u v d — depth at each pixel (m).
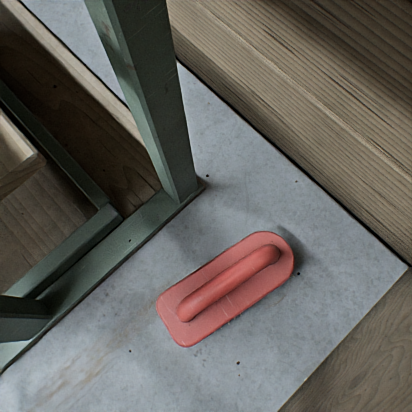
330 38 0.305
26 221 0.491
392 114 0.311
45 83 0.553
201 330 0.402
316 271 0.468
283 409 0.408
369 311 0.445
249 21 0.371
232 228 0.489
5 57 0.569
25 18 0.590
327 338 0.445
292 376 0.434
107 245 0.471
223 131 0.530
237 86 0.485
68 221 0.489
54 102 0.542
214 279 0.373
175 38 0.526
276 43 0.363
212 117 0.537
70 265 0.465
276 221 0.489
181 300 0.412
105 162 0.511
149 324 0.458
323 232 0.482
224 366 0.441
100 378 0.443
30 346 0.451
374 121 0.334
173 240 0.487
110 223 0.460
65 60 0.563
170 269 0.477
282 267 0.418
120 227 0.477
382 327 0.366
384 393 0.258
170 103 0.286
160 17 0.212
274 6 0.329
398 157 0.343
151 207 0.483
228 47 0.435
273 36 0.359
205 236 0.487
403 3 0.239
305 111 0.406
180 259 0.480
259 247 0.386
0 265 0.475
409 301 0.364
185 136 0.347
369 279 0.462
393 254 0.470
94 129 0.527
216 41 0.446
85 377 0.444
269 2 0.330
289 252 0.422
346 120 0.363
